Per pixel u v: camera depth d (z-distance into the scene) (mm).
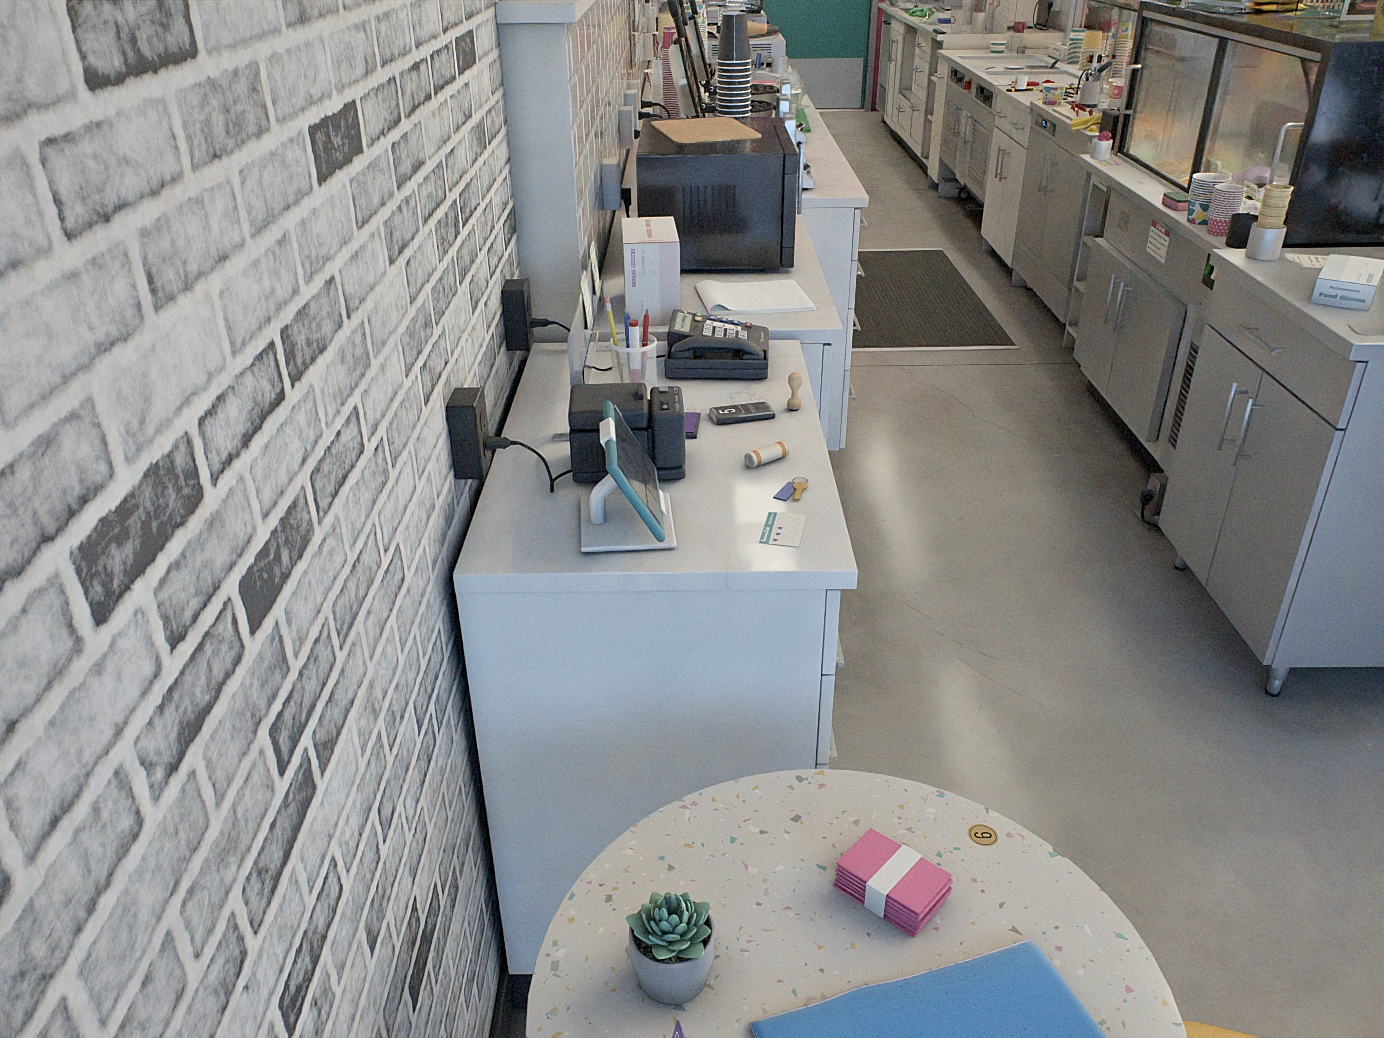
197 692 732
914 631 2837
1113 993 1046
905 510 3396
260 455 843
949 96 6497
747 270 2537
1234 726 2501
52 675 568
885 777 1305
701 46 3658
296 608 915
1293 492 2374
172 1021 694
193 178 735
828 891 1157
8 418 534
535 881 1721
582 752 1589
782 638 1488
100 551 615
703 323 2088
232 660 788
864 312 5006
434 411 1410
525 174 2038
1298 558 2367
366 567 1111
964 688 2631
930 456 3720
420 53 1358
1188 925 2022
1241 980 1919
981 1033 999
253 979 820
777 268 2548
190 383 727
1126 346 3588
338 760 1019
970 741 2466
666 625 1477
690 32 3661
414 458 1307
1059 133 4570
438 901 1406
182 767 710
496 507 1589
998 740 2468
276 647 871
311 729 948
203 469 745
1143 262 3529
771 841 1219
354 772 1066
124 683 639
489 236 1808
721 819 1249
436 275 1429
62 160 582
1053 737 2475
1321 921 2027
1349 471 2259
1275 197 2537
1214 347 2726
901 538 3248
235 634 794
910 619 2884
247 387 819
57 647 573
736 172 2396
